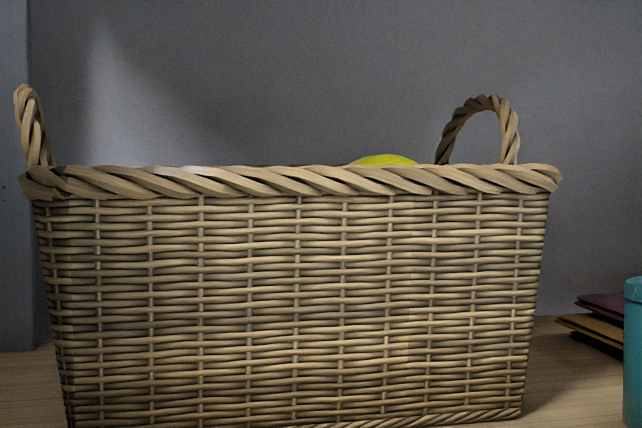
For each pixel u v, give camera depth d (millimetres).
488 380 591
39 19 915
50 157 689
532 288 590
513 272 581
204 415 542
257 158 984
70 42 924
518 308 587
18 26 813
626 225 1114
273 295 540
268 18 979
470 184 556
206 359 535
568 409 628
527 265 583
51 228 503
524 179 568
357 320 559
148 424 535
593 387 690
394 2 1016
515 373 596
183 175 509
